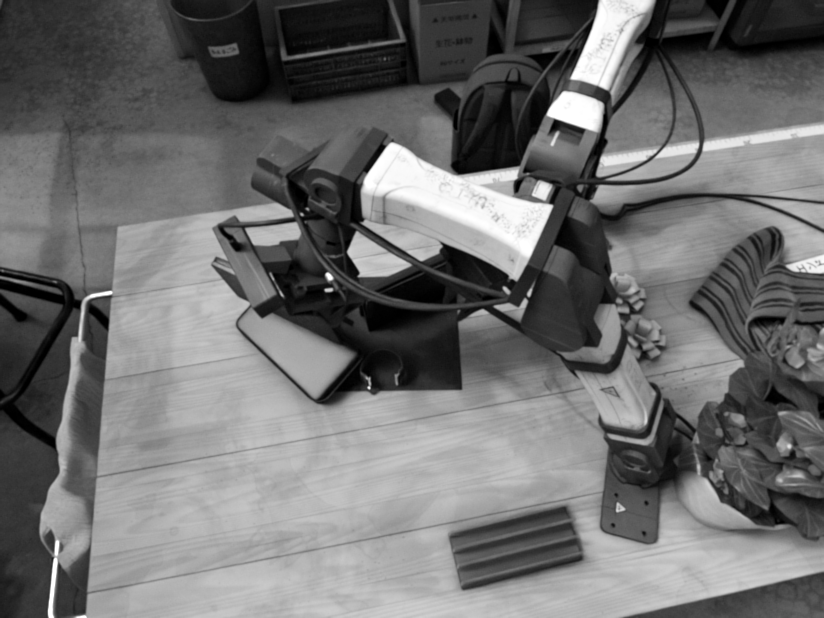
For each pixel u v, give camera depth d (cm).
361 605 75.3
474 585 75.3
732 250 99.7
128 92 238.7
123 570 77.7
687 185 110.4
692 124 225.1
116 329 96.3
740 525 71.3
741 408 68.7
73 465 86.9
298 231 106.1
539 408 88.5
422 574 77.1
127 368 92.7
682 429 86.5
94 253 197.8
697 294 96.5
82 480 87.0
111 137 225.7
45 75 245.0
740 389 64.3
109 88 240.1
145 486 83.3
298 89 229.9
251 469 84.4
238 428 87.5
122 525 80.7
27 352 179.2
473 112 187.0
